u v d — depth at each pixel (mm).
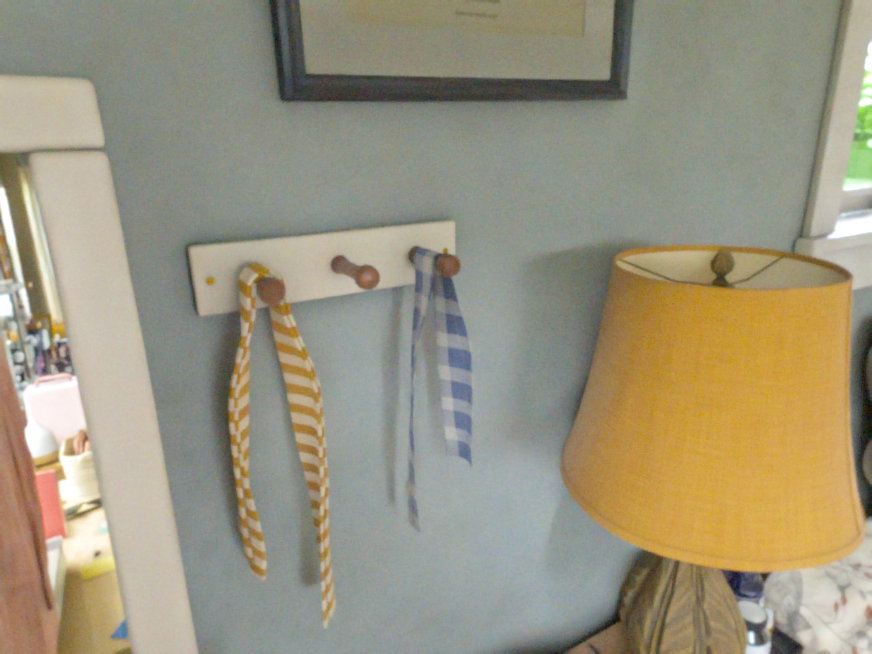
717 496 614
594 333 908
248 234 612
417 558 841
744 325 584
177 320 598
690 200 941
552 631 1041
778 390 593
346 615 802
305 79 581
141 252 567
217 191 587
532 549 961
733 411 601
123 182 545
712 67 891
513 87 701
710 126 921
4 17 477
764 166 1013
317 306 669
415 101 667
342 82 600
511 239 783
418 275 674
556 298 850
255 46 572
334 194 647
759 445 602
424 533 835
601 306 901
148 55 531
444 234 708
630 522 655
